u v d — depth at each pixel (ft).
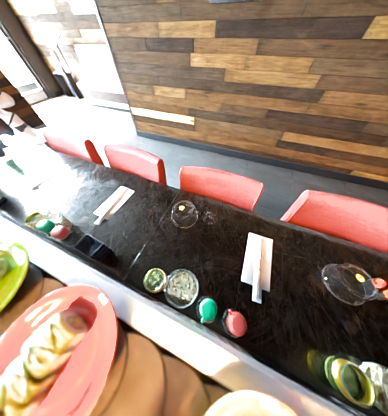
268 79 4.523
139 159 2.796
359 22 3.240
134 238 2.069
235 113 5.610
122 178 2.834
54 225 1.768
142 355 0.607
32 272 0.818
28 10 9.194
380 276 1.699
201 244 1.990
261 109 5.182
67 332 0.513
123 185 2.717
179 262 1.854
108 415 0.519
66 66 11.204
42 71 11.769
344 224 2.101
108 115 10.356
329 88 4.159
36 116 8.661
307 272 1.745
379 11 3.060
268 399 0.468
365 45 3.423
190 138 7.270
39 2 8.671
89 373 0.538
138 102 6.890
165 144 7.878
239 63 4.512
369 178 5.510
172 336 0.631
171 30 4.557
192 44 4.606
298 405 0.513
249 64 4.438
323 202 2.008
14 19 9.854
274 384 0.543
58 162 3.203
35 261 0.841
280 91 4.616
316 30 3.532
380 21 3.136
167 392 0.546
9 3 9.378
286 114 5.005
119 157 2.991
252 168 6.498
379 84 3.764
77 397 0.503
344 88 4.048
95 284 0.761
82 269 0.808
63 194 2.620
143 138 8.314
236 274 1.753
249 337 1.413
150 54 5.260
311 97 4.441
